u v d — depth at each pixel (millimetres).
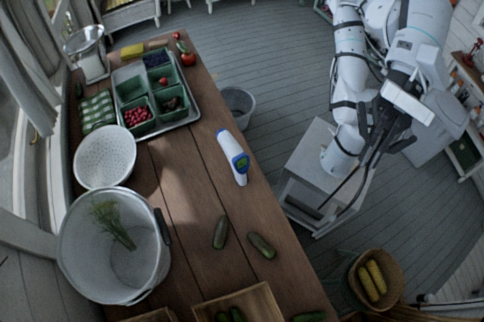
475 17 1121
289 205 1448
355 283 953
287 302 633
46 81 617
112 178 778
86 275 501
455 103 1246
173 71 993
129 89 965
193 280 660
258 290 647
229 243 717
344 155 918
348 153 893
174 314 586
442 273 1316
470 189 1647
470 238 1425
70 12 1583
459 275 1284
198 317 525
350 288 948
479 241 1400
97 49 939
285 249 711
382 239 1481
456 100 1253
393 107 372
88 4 1847
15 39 433
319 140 1114
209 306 621
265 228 741
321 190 1010
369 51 2311
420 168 1746
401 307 962
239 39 2392
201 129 903
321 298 636
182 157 848
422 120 307
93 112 918
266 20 2589
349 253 1244
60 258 451
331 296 1315
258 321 603
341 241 1485
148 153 852
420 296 1027
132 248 691
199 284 655
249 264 689
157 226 502
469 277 1259
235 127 910
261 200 783
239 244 717
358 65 692
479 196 1608
